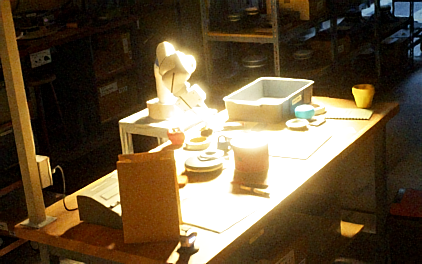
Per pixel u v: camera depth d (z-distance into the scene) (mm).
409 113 6140
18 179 4144
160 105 3613
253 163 2880
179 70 3135
